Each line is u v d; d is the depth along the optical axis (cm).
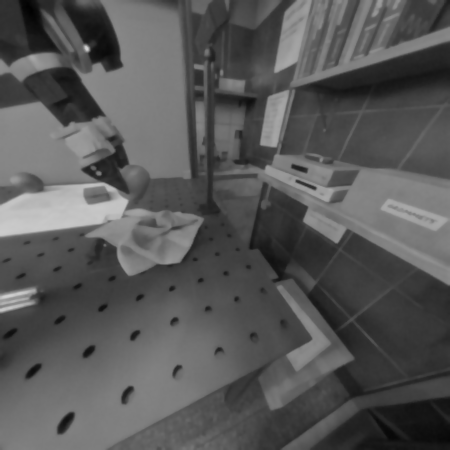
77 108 16.9
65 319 19.7
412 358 49.2
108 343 17.7
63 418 13.3
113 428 12.8
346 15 40.0
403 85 43.2
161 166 71.8
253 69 109.2
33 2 13.2
